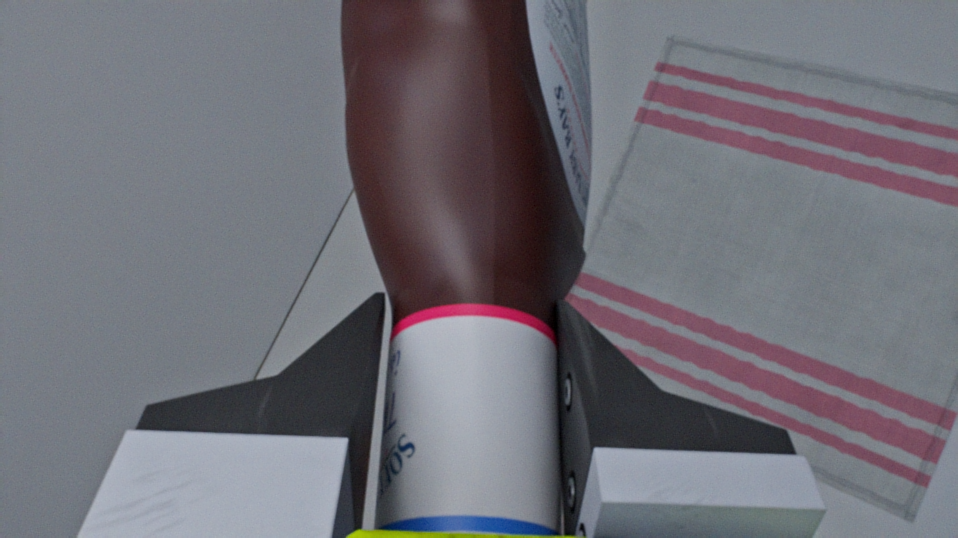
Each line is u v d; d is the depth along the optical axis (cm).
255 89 63.6
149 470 12.8
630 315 64.5
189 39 56.8
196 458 13.0
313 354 16.2
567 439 16.7
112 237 59.0
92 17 50.6
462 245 18.2
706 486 13.2
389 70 18.2
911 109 58.5
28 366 58.2
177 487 12.6
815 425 57.3
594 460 13.7
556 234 19.2
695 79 65.9
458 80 17.8
